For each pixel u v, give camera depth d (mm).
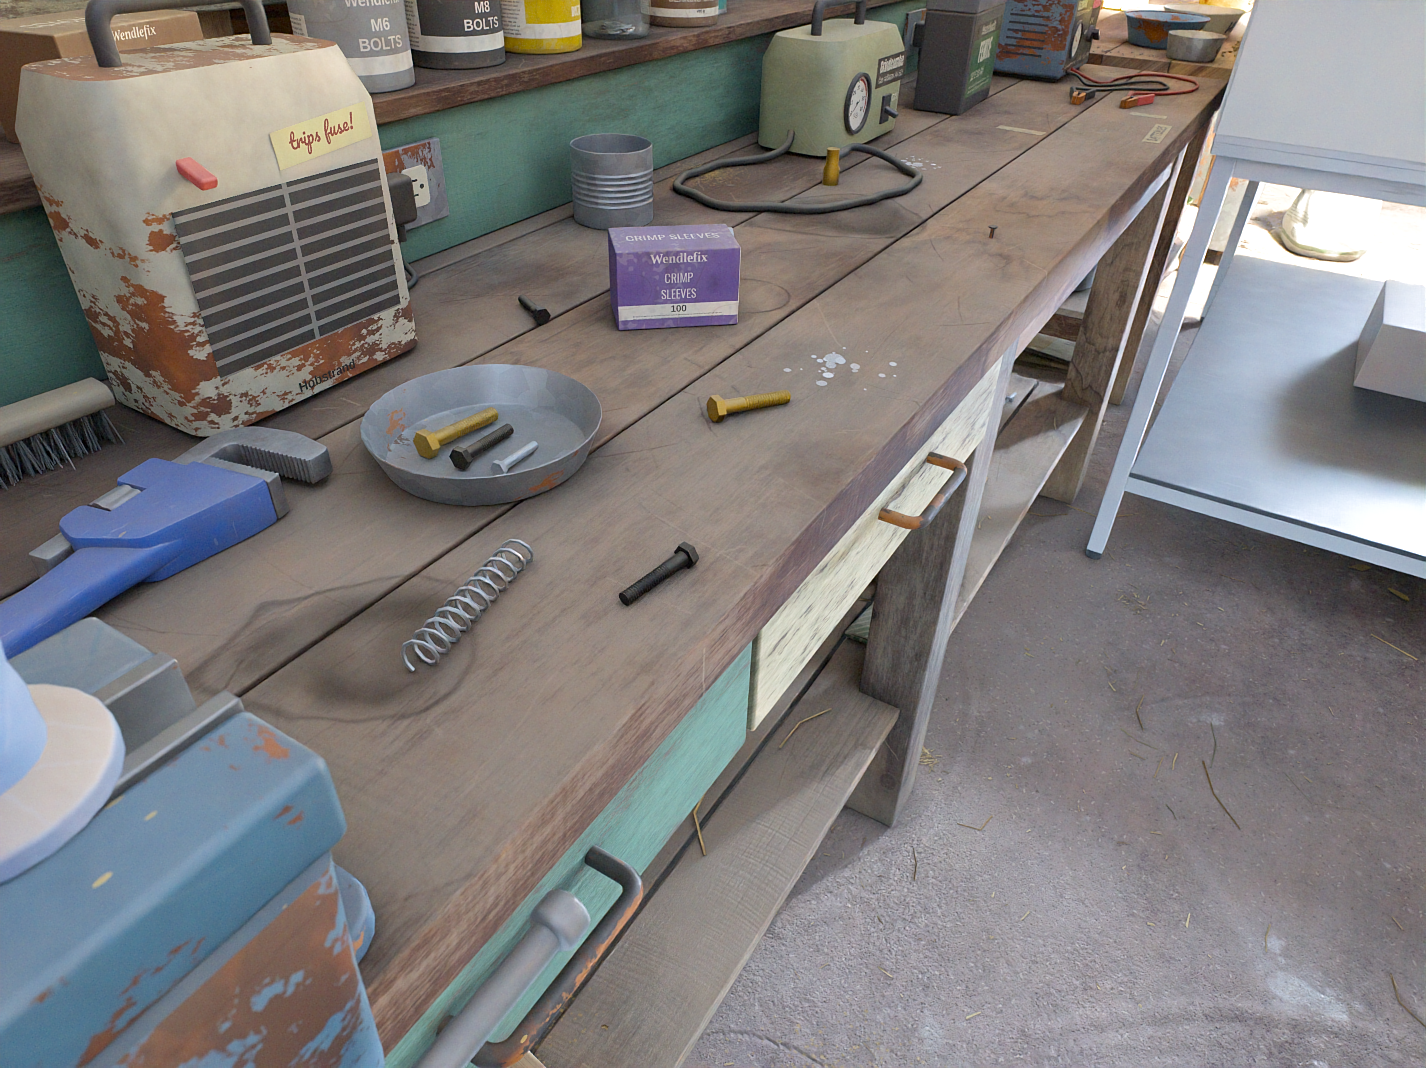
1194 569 2024
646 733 447
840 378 705
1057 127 1402
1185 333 3054
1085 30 1703
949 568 1158
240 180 559
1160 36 2269
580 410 626
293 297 612
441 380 636
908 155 1244
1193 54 2137
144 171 512
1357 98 1412
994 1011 1233
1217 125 1525
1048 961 1292
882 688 1320
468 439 612
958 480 820
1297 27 1407
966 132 1359
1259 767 1581
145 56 552
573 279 854
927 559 1167
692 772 602
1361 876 1414
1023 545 2080
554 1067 921
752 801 1187
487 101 888
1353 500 1838
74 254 566
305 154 589
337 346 655
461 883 353
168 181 524
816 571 684
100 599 460
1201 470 1915
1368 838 1470
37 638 434
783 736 1276
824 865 1406
